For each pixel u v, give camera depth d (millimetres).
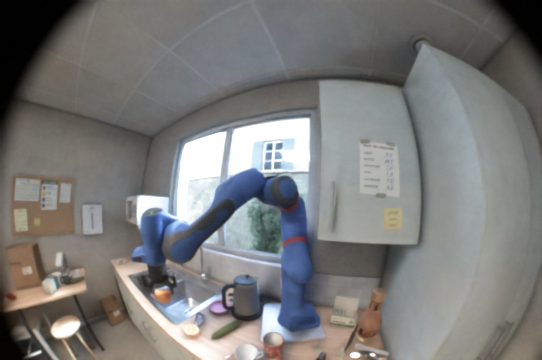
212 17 216
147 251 314
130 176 1207
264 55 581
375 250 724
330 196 477
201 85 779
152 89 605
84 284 354
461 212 197
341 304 679
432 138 287
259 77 795
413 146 381
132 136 1085
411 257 440
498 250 95
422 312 276
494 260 100
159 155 1296
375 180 433
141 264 931
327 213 481
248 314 639
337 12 218
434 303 236
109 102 422
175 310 727
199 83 749
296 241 576
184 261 333
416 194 389
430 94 217
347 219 463
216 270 1017
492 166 101
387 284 614
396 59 404
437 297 233
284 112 889
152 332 534
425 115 287
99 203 793
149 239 310
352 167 453
